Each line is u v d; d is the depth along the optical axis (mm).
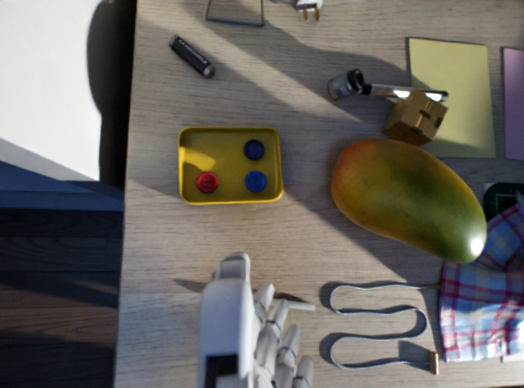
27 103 185
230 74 334
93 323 775
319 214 336
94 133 291
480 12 398
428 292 349
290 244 327
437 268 354
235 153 325
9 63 167
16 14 172
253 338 120
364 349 330
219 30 336
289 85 344
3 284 750
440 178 269
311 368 235
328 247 334
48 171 259
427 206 260
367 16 369
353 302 333
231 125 329
